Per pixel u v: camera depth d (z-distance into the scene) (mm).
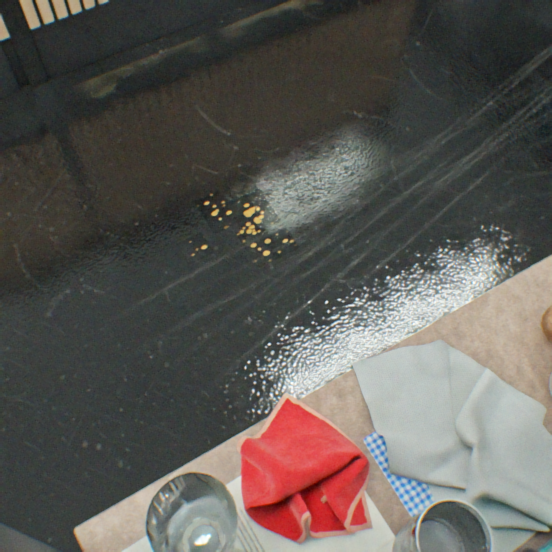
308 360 1566
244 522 668
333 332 1601
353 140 1883
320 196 1789
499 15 2139
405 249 1716
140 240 1712
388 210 1772
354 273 1679
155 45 2043
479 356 758
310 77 1994
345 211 1768
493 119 1931
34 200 1764
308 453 674
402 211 1772
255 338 1590
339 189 1801
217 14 2109
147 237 1717
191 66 2005
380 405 722
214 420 1493
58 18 1818
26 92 1942
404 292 1657
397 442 687
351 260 1697
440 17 2129
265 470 657
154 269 1673
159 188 1791
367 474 685
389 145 1877
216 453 700
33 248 1694
